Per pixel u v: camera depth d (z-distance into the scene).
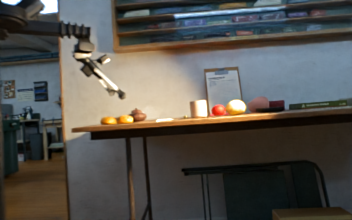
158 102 1.584
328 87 1.536
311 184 1.463
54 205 2.208
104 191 1.579
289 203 1.521
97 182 1.584
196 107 1.100
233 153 1.550
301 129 1.535
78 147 1.598
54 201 2.320
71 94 1.614
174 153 1.567
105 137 1.022
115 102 1.598
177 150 1.567
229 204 1.433
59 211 2.052
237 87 1.526
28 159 5.157
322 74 1.541
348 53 1.538
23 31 0.874
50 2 3.605
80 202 1.584
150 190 1.566
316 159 1.523
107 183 1.580
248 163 1.543
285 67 1.554
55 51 5.578
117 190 1.576
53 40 5.319
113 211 1.572
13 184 3.080
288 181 1.527
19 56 5.443
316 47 1.549
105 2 1.626
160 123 0.963
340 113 0.932
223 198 1.542
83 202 1.583
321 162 1.521
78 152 1.597
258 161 1.540
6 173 3.496
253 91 1.558
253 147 1.545
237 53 1.572
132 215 1.010
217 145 1.556
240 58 1.570
